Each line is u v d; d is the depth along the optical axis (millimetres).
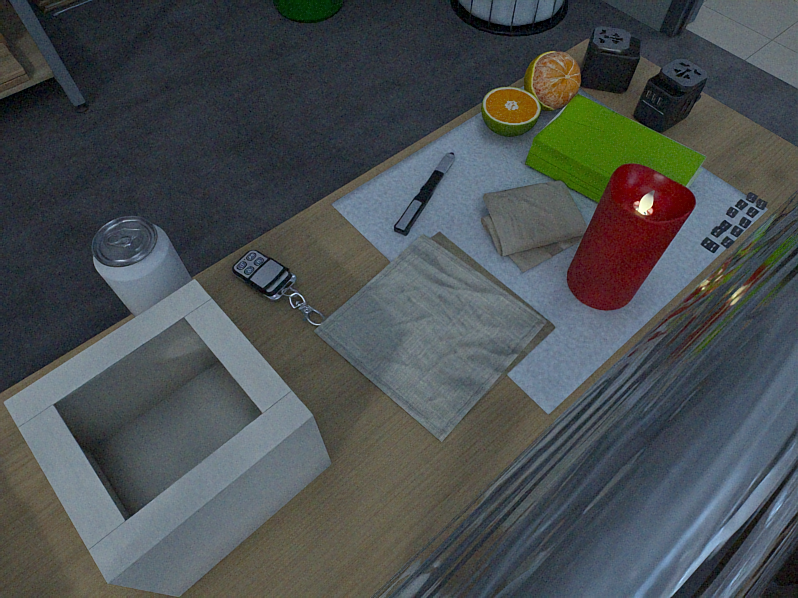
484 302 597
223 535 429
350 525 481
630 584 127
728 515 744
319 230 651
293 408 400
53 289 1574
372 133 1916
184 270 493
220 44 2174
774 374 155
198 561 428
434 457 512
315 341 574
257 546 471
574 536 1232
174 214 1721
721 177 699
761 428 146
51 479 373
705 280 617
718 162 713
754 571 649
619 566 129
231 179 1799
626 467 1322
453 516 485
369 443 518
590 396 545
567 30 2238
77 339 1491
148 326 434
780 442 148
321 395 543
